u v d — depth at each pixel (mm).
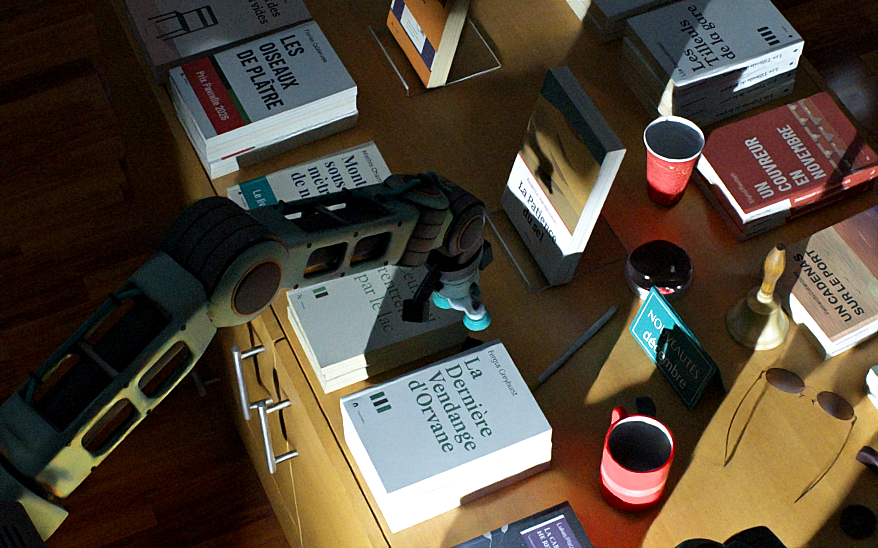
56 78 3360
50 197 3157
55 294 3009
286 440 2174
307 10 2281
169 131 2216
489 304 2011
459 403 1813
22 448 1316
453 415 1803
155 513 2722
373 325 1921
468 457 1769
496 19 2326
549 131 1954
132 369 1344
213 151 2099
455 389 1824
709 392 1929
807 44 3423
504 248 2066
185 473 2771
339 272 1513
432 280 1713
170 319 1365
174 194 2408
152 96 2263
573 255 1984
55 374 2898
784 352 1965
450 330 1933
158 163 2468
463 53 2283
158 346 1352
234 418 2697
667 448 1803
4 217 3126
